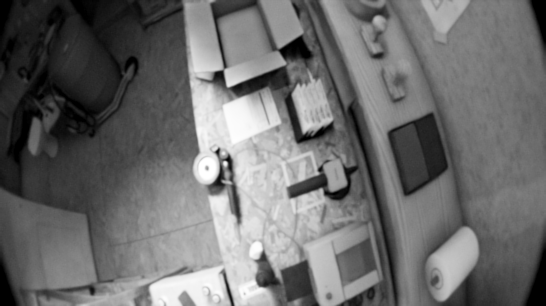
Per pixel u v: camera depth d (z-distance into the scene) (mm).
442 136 419
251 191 915
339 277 688
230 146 953
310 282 769
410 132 406
